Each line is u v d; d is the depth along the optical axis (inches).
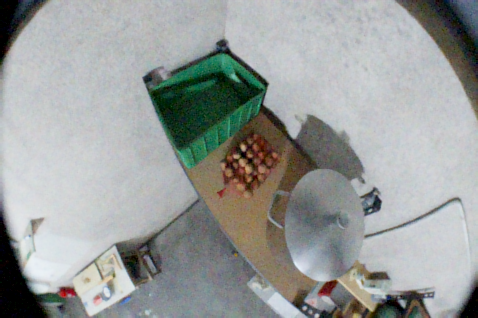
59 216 10.50
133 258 49.75
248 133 24.07
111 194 24.36
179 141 21.05
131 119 21.11
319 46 14.77
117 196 26.42
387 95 10.92
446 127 5.75
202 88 27.10
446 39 3.36
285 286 13.64
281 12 15.96
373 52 10.39
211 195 18.35
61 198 11.07
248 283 34.49
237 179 18.81
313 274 8.79
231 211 17.78
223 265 60.79
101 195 21.59
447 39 3.26
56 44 4.69
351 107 15.00
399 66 8.74
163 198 45.39
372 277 20.79
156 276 49.21
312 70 17.00
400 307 12.96
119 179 24.88
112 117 17.55
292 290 13.38
